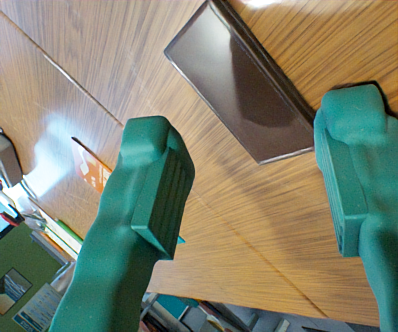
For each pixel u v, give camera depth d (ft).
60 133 1.054
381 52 0.305
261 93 0.398
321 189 0.486
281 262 0.734
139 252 0.323
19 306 14.919
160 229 0.333
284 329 10.898
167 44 0.470
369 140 0.307
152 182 0.344
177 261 1.279
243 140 0.482
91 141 0.933
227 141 0.544
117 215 0.338
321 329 9.711
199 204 0.785
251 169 0.558
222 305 10.413
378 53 0.307
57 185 1.679
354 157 0.297
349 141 0.308
